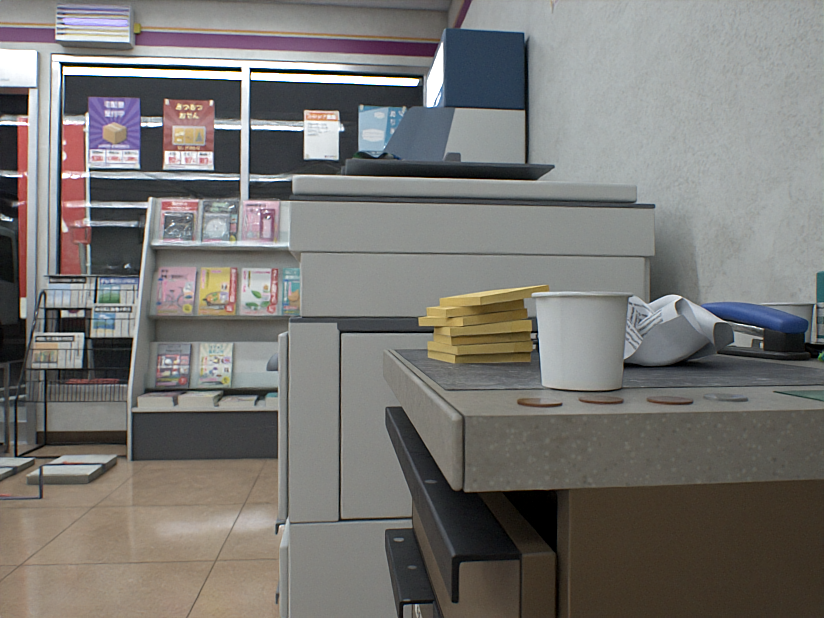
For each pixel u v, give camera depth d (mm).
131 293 3721
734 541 307
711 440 306
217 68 3870
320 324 1129
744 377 456
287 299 3721
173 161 3845
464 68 2203
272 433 3409
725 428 307
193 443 3366
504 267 1164
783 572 310
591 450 300
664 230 1290
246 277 3739
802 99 894
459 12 3582
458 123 2200
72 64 3780
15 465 3040
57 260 3758
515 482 296
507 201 1165
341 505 1133
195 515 2451
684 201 1213
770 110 963
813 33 870
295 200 1128
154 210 3721
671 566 304
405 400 509
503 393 373
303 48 3883
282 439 1123
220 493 2750
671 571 304
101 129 3800
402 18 3950
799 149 901
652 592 303
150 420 3343
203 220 3740
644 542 302
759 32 987
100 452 3513
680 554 304
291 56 3878
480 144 2208
